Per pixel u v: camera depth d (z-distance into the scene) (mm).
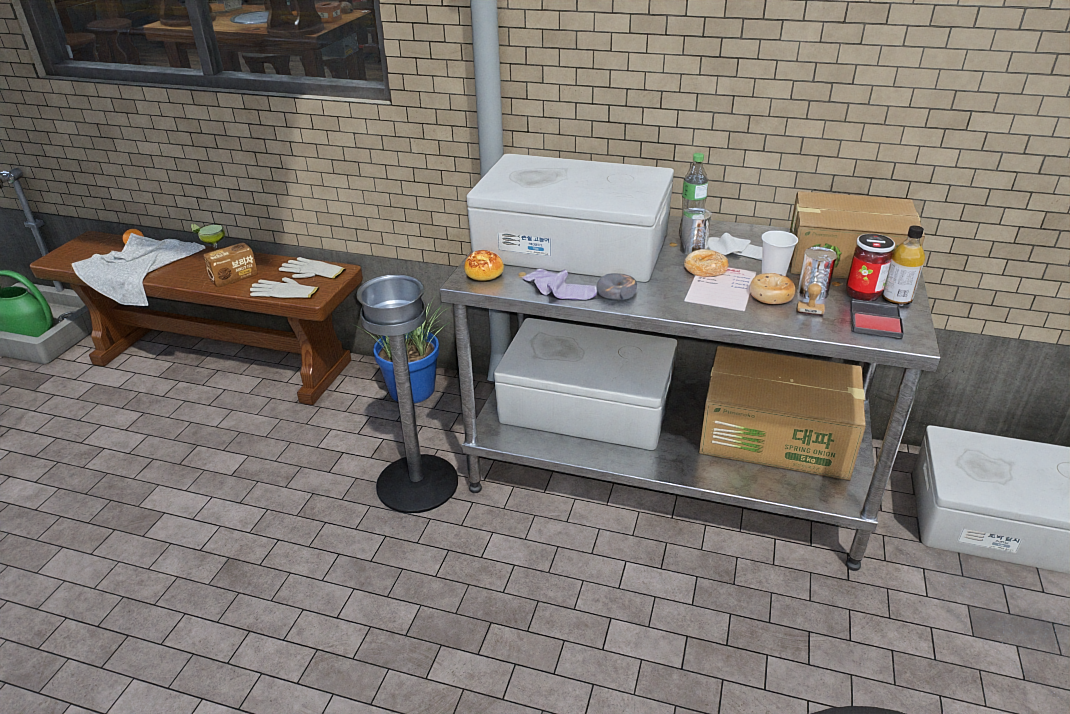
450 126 2479
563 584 2176
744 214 2359
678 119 2260
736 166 2286
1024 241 2169
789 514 2145
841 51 2043
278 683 1943
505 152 2473
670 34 2141
